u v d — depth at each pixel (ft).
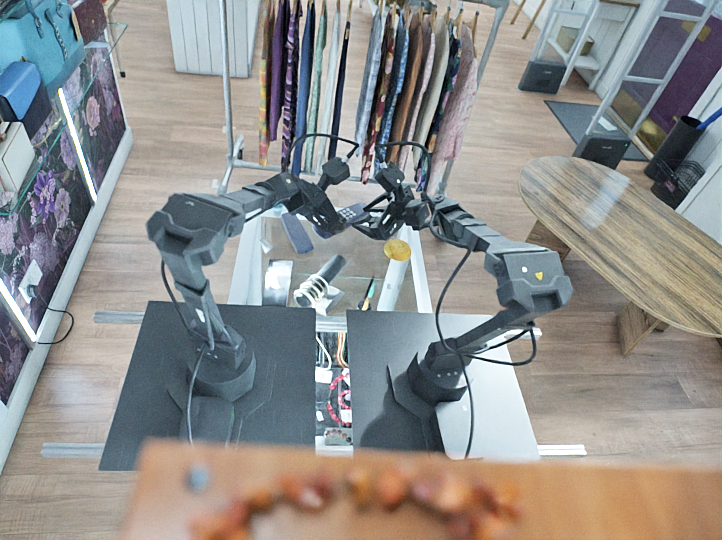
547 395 7.004
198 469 0.540
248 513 0.483
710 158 10.811
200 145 10.001
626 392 7.237
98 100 7.938
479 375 3.414
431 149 7.945
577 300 8.444
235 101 11.408
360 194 9.626
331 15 16.133
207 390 2.880
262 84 7.124
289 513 0.527
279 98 7.338
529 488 0.584
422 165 8.221
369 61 7.387
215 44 11.572
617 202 8.032
